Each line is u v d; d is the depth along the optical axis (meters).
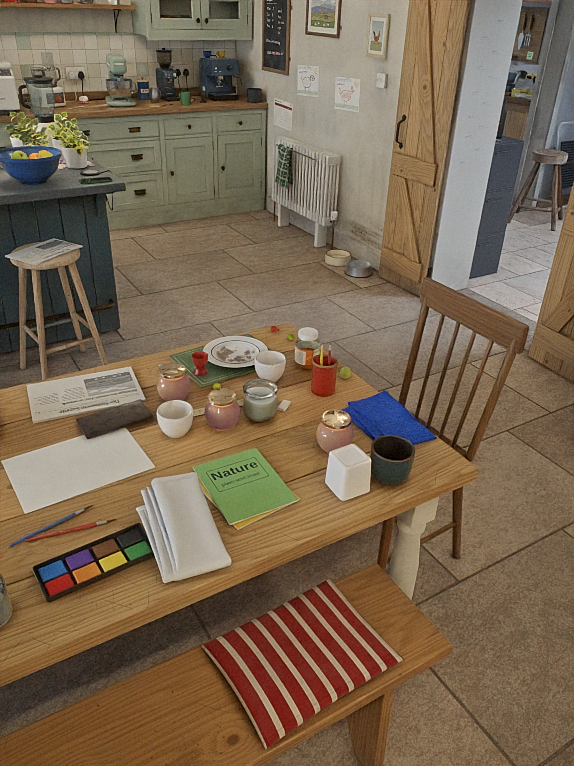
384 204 4.433
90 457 1.513
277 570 2.206
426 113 3.760
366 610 1.526
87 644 1.114
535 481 2.660
